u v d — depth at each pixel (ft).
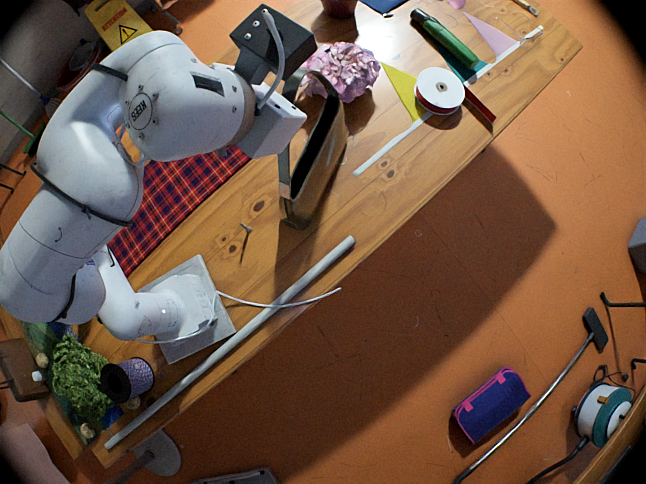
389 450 4.551
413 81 2.628
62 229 0.684
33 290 0.705
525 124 5.050
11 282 0.661
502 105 2.554
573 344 4.501
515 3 2.715
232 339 2.401
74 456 3.319
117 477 3.433
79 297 0.968
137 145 0.736
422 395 4.638
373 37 2.717
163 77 0.660
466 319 4.736
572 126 4.983
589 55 5.168
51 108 5.302
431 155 2.536
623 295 4.489
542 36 2.636
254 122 1.025
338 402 4.716
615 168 4.806
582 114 4.998
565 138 4.964
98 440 2.412
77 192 0.673
